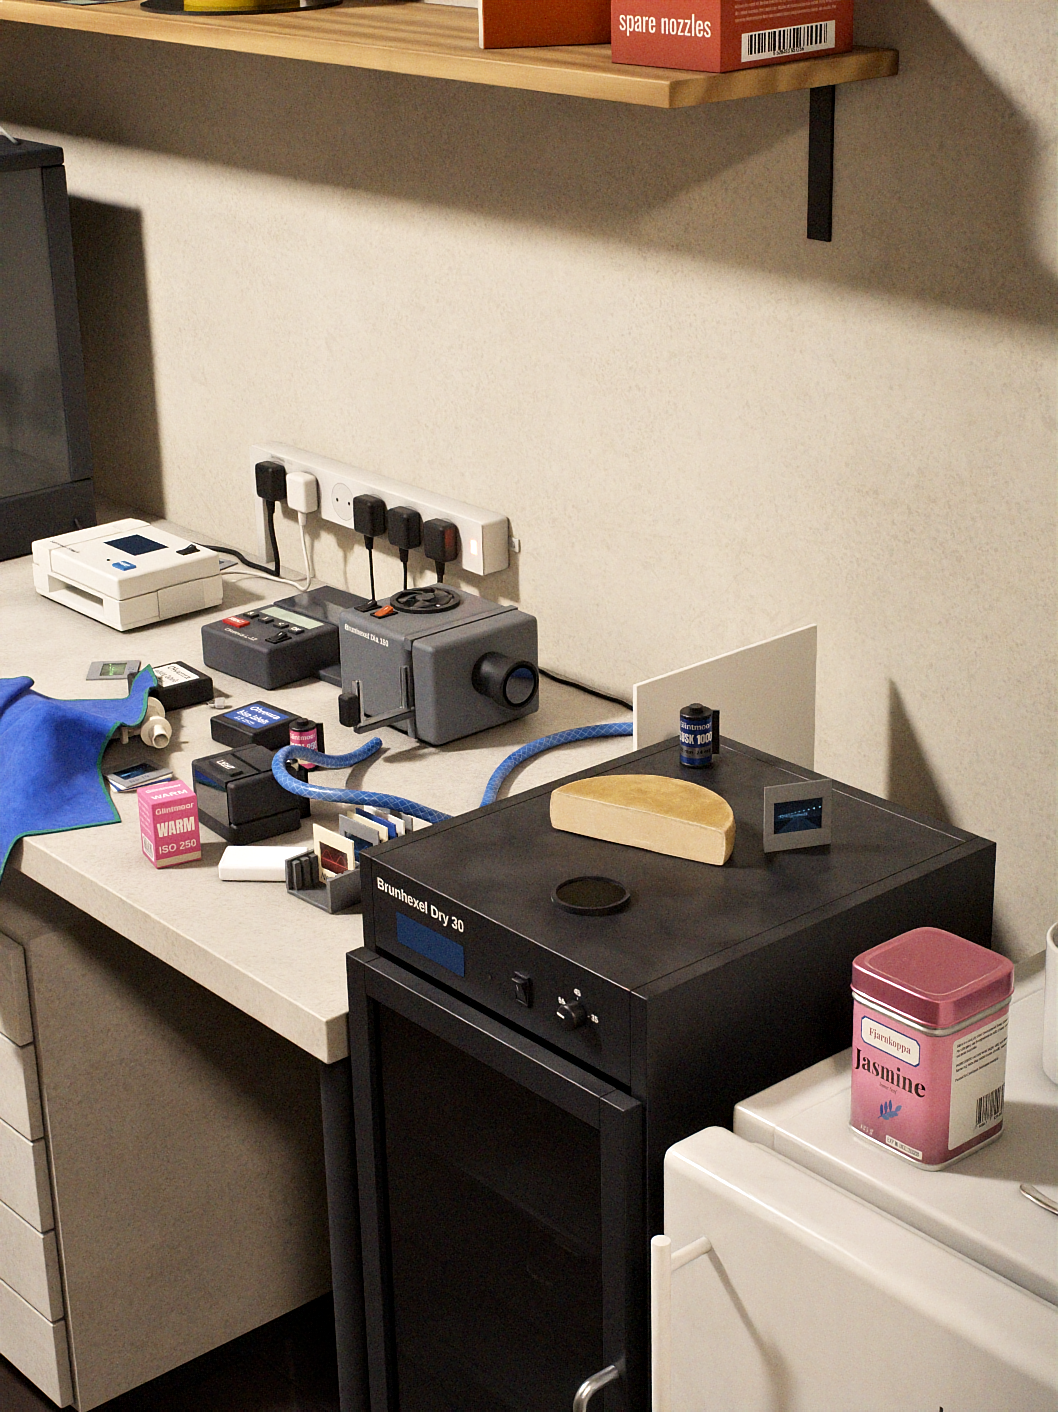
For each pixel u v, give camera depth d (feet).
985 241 6.227
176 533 9.554
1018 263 6.165
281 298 8.722
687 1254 4.834
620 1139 5.085
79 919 7.744
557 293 7.559
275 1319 8.855
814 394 6.828
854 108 6.447
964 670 6.663
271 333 8.828
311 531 8.963
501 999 5.395
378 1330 6.087
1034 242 6.109
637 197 7.172
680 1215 4.926
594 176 7.291
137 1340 8.358
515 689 7.343
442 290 7.997
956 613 6.632
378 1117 5.855
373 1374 6.166
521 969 5.305
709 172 6.919
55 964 7.705
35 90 9.663
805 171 6.638
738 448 7.119
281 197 8.560
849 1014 5.461
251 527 9.272
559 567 7.902
